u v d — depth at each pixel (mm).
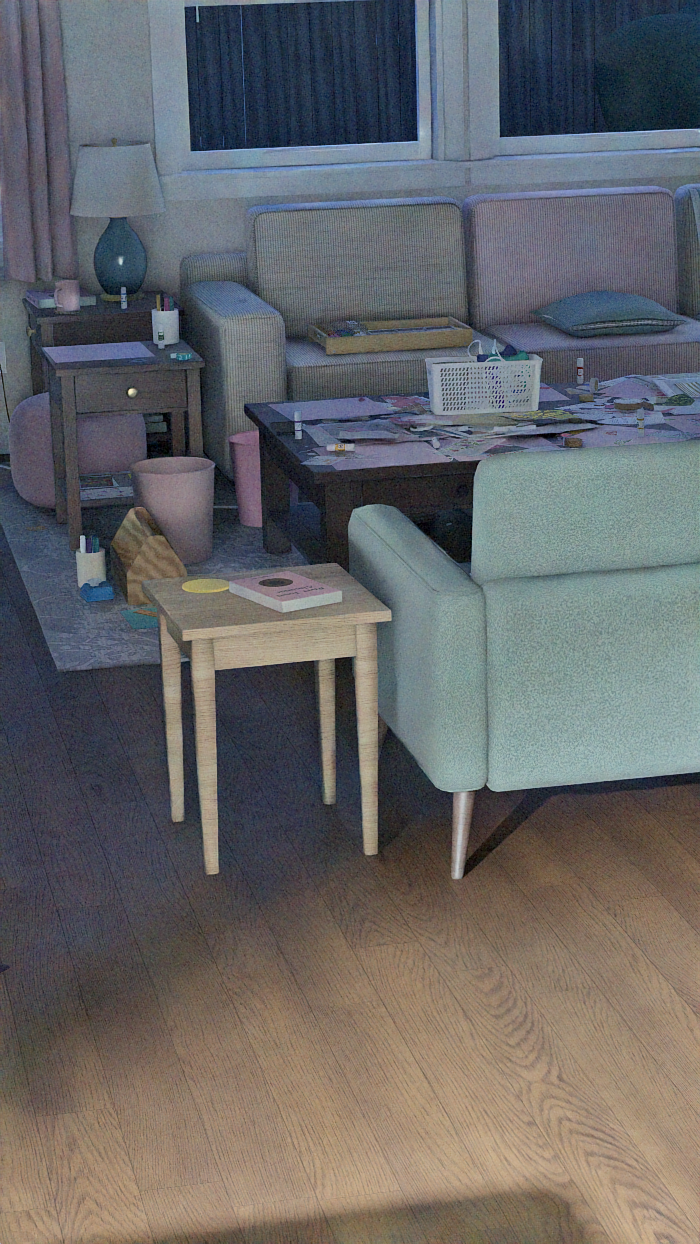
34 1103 4158
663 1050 4288
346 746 5919
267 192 9315
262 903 4983
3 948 4797
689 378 7703
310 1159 3944
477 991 4545
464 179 9473
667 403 7443
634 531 4975
